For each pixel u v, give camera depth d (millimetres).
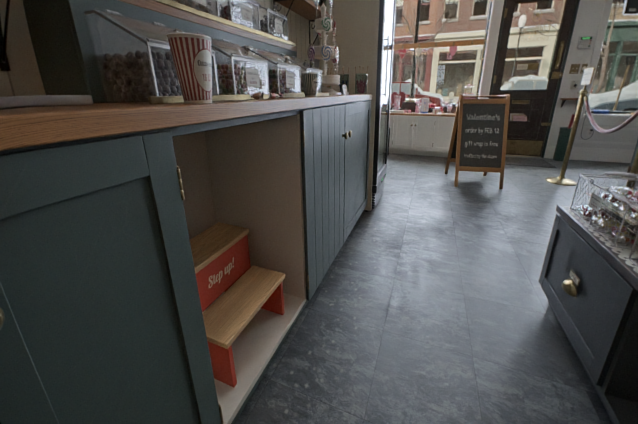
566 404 984
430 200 2843
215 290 1012
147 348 527
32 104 482
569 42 4093
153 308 531
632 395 882
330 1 1585
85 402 433
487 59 4505
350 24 2168
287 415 957
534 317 1363
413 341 1240
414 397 1011
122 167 445
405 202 2797
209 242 1064
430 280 1641
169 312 567
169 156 524
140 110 454
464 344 1221
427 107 4611
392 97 5156
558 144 4340
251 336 1101
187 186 1187
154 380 548
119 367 479
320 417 950
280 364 1139
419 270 1734
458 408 974
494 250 1942
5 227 330
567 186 3218
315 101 1132
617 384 891
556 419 939
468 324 1327
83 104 554
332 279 1659
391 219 2429
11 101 456
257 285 1094
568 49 4119
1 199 319
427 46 4491
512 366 1121
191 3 926
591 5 3902
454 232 2196
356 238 2120
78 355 418
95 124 395
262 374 1082
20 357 347
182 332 596
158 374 556
